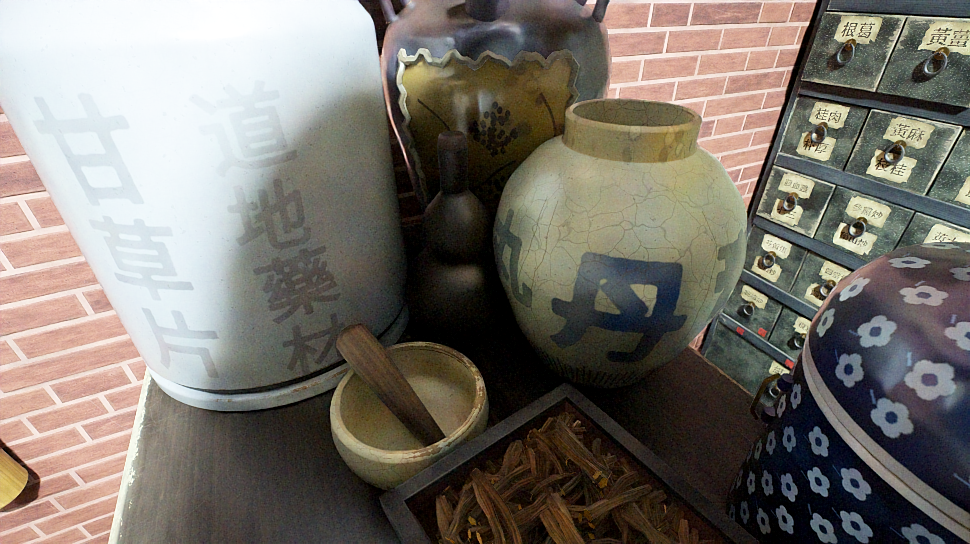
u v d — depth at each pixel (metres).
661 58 0.847
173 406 0.424
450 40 0.413
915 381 0.172
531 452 0.287
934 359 0.169
